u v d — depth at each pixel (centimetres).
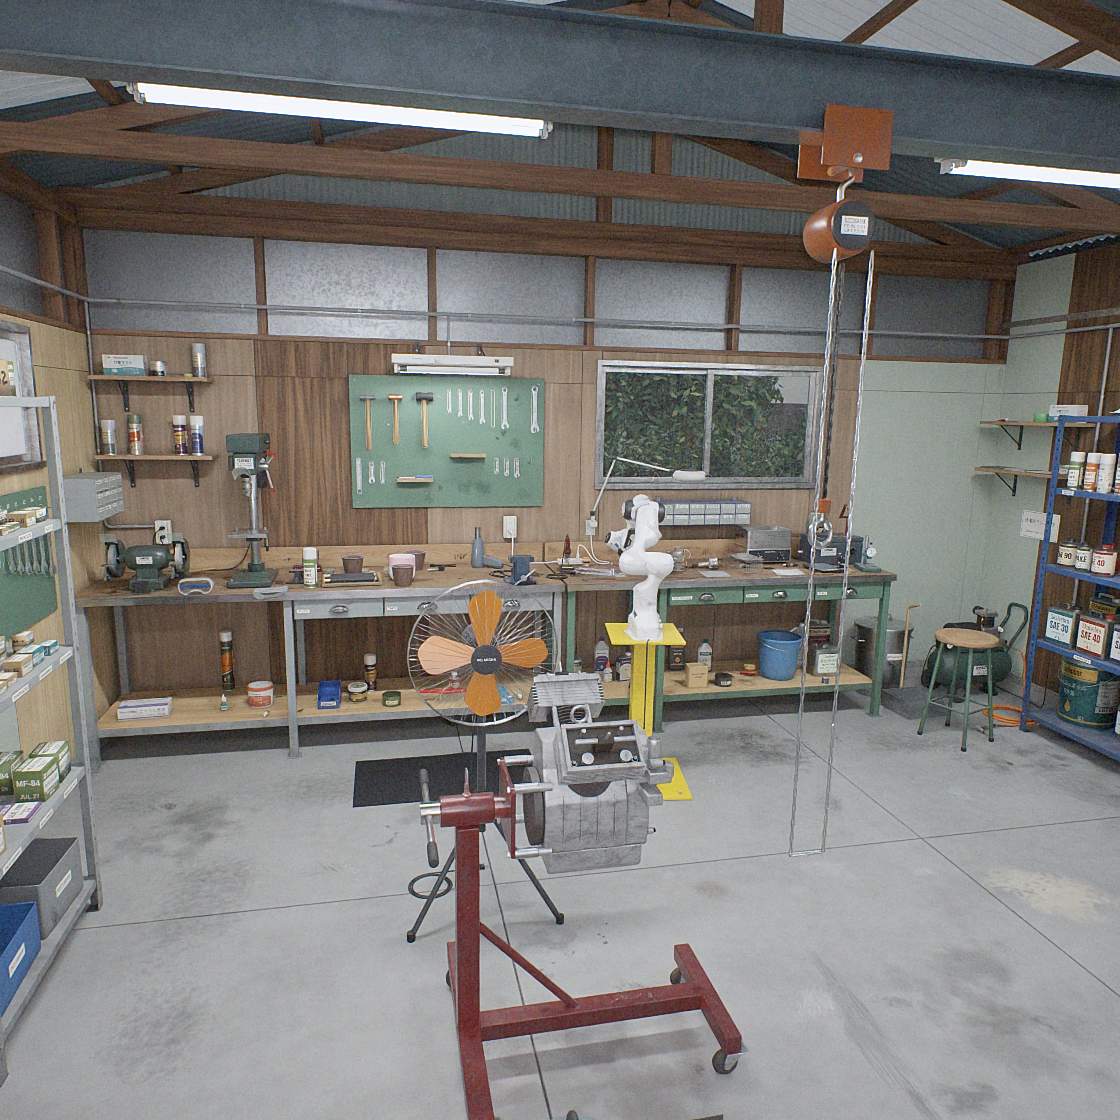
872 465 530.7
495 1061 227.5
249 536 408.0
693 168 480.9
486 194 458.9
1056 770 421.3
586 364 478.9
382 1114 209.9
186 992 252.1
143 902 297.2
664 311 491.6
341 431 456.6
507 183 358.5
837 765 422.9
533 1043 235.0
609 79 186.9
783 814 370.3
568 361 476.3
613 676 496.0
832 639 540.9
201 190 425.3
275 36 171.2
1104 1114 213.5
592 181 366.1
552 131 460.0
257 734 450.2
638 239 473.9
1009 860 335.0
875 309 511.6
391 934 281.5
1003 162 215.8
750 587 458.4
